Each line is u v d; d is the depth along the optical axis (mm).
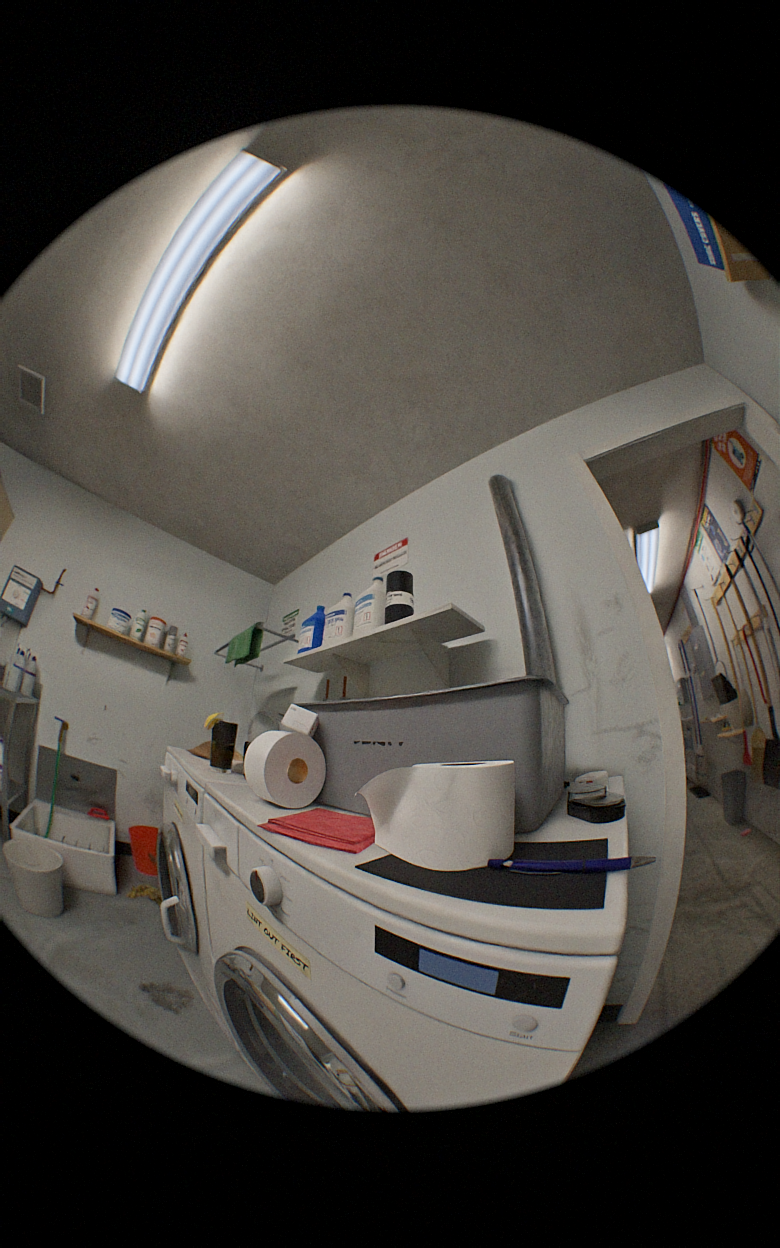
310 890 190
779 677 602
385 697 444
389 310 749
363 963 122
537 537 1010
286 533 1986
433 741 383
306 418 1206
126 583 1547
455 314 749
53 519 1076
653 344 604
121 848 905
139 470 1306
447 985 83
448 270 579
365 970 117
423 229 427
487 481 1285
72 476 1155
